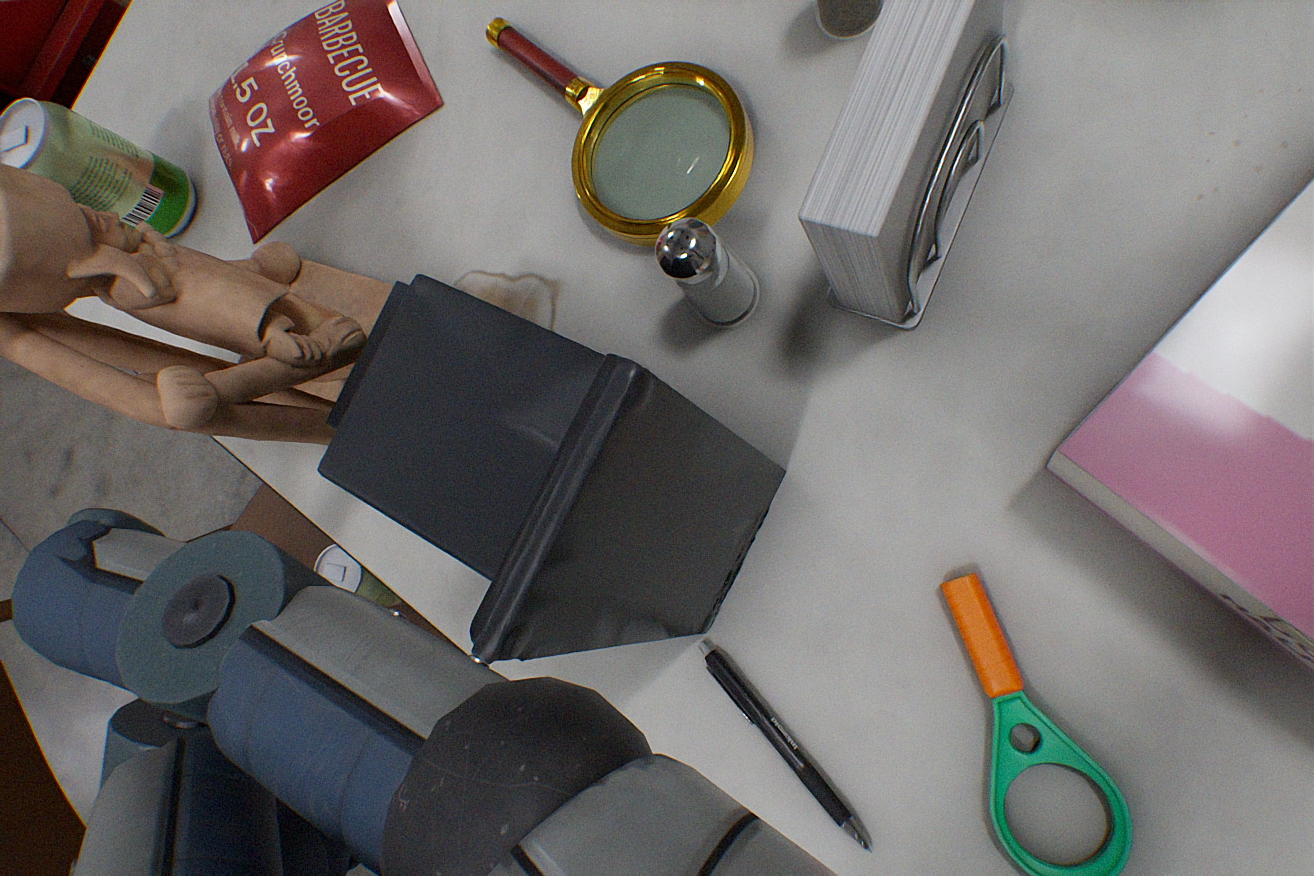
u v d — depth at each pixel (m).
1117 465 0.349
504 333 0.301
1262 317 0.339
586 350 0.289
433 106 0.604
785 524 0.467
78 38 1.694
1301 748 0.369
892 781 0.426
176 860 0.066
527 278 0.553
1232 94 0.421
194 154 0.689
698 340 0.503
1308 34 0.413
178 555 0.079
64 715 1.663
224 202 0.667
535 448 0.289
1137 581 0.402
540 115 0.571
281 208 0.634
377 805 0.061
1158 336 0.415
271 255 0.592
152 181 0.634
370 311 0.583
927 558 0.437
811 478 0.466
